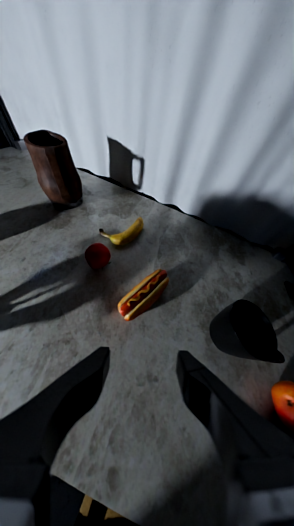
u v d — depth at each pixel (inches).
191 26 10.74
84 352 9.23
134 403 8.26
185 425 8.13
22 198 16.90
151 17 11.11
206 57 11.76
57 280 11.74
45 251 13.16
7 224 14.08
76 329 9.92
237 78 11.62
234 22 10.05
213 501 6.60
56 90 17.32
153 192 23.33
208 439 7.95
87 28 13.01
